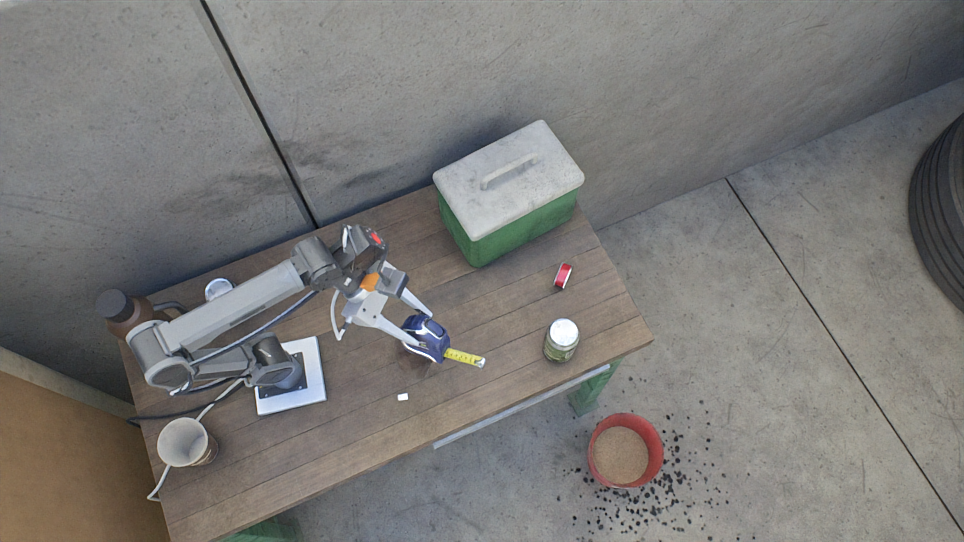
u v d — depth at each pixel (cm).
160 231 140.1
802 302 238.3
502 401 145.2
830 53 201.8
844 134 263.9
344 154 143.9
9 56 92.8
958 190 223.2
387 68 126.6
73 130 108.3
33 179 113.6
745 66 186.1
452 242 159.1
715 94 193.1
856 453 219.2
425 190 164.2
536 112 161.5
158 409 144.7
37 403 128.3
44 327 152.4
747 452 219.4
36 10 88.8
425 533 210.5
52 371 140.2
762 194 254.2
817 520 211.7
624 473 207.3
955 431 221.7
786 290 240.0
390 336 150.6
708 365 230.0
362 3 110.8
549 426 222.6
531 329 151.2
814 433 221.5
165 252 147.2
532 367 148.0
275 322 114.5
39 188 115.9
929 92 271.1
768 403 225.2
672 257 244.8
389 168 155.7
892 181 256.2
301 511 212.9
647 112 185.2
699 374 228.9
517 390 146.1
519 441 220.8
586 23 140.1
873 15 192.2
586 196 217.0
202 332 106.8
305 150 137.2
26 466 116.9
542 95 156.3
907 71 241.4
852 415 223.7
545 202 143.9
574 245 158.7
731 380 228.1
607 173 208.6
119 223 132.5
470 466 217.9
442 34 124.9
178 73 107.3
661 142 205.7
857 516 212.1
